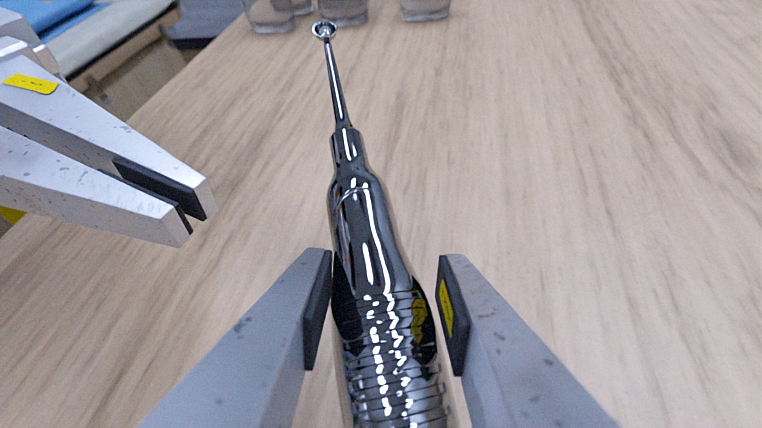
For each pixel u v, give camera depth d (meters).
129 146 0.120
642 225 0.202
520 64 0.336
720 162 0.227
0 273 0.232
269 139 0.300
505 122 0.279
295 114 0.322
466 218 0.219
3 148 0.114
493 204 0.224
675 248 0.190
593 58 0.329
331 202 0.109
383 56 0.379
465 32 0.396
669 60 0.312
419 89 0.327
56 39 1.175
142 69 1.379
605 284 0.181
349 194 0.107
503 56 0.350
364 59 0.380
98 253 0.234
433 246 0.208
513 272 0.191
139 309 0.202
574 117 0.274
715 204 0.206
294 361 0.070
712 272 0.179
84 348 0.189
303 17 0.485
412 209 0.229
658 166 0.230
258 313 0.073
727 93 0.272
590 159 0.242
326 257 0.101
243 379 0.057
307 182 0.258
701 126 0.251
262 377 0.057
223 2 2.490
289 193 0.253
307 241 0.221
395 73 0.352
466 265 0.099
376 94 0.329
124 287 0.213
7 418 0.169
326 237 0.222
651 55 0.321
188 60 2.730
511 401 0.055
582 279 0.184
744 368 0.149
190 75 0.402
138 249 0.233
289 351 0.065
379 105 0.316
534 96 0.299
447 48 0.375
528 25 0.390
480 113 0.291
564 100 0.290
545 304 0.177
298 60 0.396
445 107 0.302
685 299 0.171
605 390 0.149
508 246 0.202
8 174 0.108
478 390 0.068
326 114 0.316
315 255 0.100
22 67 0.140
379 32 0.423
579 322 0.169
